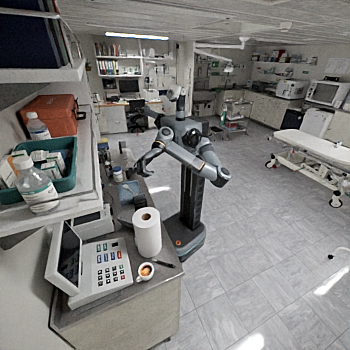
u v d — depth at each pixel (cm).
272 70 528.8
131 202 120.1
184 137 110.3
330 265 182.1
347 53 377.7
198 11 144.6
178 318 113.7
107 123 440.2
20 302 50.6
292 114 445.8
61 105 79.5
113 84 451.5
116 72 430.7
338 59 393.2
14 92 33.3
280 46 505.2
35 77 27.9
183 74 521.5
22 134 74.4
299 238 208.6
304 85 450.7
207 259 183.3
